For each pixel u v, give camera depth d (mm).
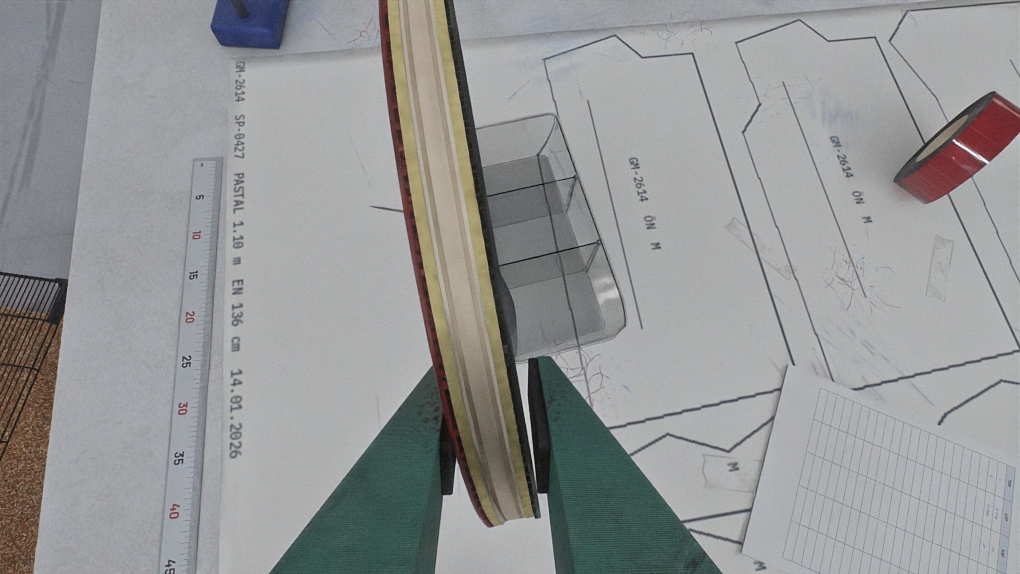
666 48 749
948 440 584
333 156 665
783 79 742
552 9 762
